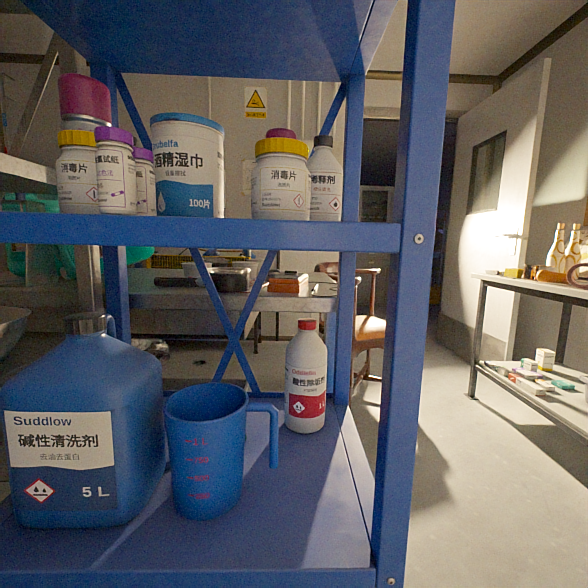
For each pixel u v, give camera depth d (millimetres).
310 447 593
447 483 1258
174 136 473
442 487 1236
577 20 2004
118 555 381
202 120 480
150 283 925
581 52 1978
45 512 403
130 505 418
